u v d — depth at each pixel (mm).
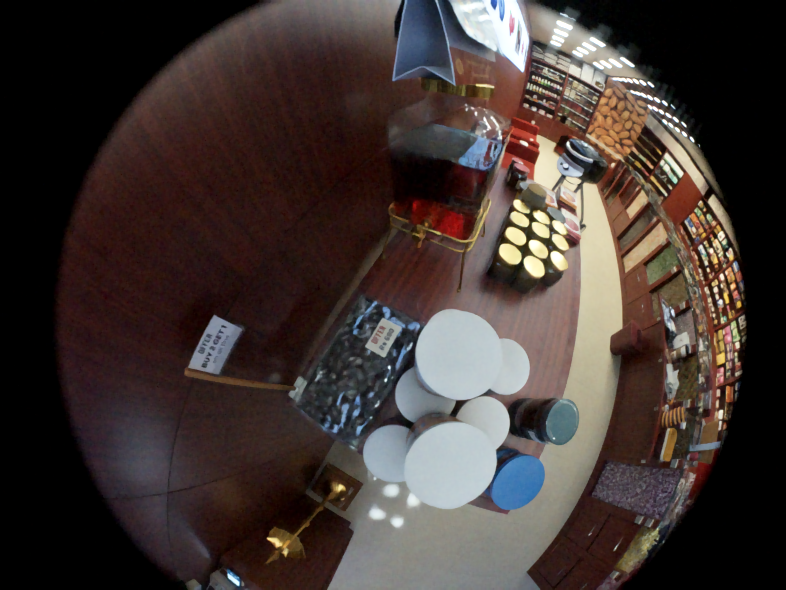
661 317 652
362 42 106
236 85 62
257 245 226
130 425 77
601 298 1454
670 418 347
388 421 352
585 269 1575
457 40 65
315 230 317
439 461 175
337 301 506
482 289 502
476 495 157
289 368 427
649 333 909
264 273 261
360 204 390
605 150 2049
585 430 1070
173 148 59
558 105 1949
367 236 485
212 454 243
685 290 494
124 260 63
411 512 999
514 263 421
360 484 1071
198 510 181
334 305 501
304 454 753
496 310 481
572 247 550
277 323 335
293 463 669
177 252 123
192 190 107
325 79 135
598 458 942
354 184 337
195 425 200
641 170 1656
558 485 943
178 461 157
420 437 185
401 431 293
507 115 1630
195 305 170
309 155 215
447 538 894
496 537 849
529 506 918
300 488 914
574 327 453
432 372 207
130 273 74
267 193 197
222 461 273
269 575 266
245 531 397
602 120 1439
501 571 672
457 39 64
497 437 278
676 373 447
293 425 553
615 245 1673
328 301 467
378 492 1065
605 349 1279
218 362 197
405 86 249
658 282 850
